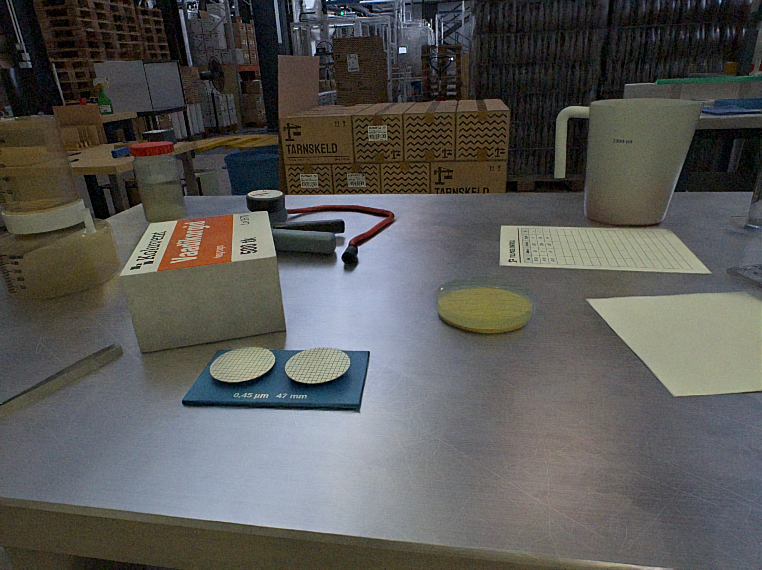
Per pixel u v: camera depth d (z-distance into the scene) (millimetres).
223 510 261
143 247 445
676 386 338
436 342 407
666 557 224
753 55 2228
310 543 246
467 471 278
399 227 698
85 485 281
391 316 453
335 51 9393
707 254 554
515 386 347
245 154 3377
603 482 266
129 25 8766
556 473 273
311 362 365
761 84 2193
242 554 258
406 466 283
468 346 399
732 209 704
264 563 258
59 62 7349
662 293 470
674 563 221
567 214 718
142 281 390
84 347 427
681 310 436
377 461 288
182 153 2670
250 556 257
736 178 2238
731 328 404
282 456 295
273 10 8475
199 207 858
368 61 9353
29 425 333
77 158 2330
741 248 565
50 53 7816
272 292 420
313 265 579
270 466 288
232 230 479
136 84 6154
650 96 2282
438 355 389
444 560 235
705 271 510
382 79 10070
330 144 2666
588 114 676
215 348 415
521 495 260
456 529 243
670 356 371
